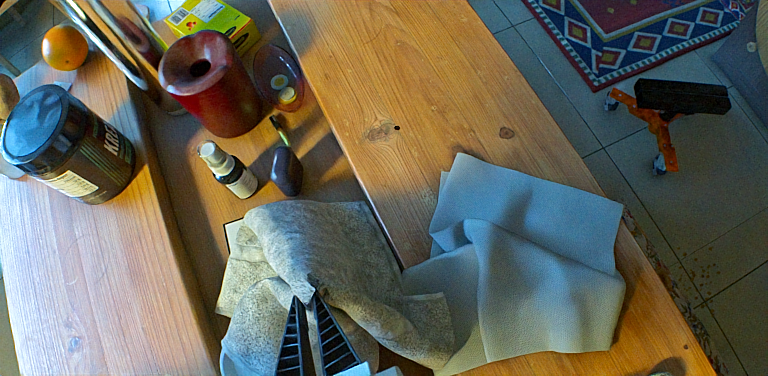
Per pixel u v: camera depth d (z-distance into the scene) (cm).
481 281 39.8
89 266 45.5
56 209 47.8
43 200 48.3
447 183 45.4
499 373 40.3
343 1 53.6
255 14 58.4
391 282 44.9
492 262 39.3
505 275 40.1
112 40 39.7
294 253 34.4
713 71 143.9
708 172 133.3
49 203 48.1
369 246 47.0
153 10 166.1
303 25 52.8
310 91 54.1
